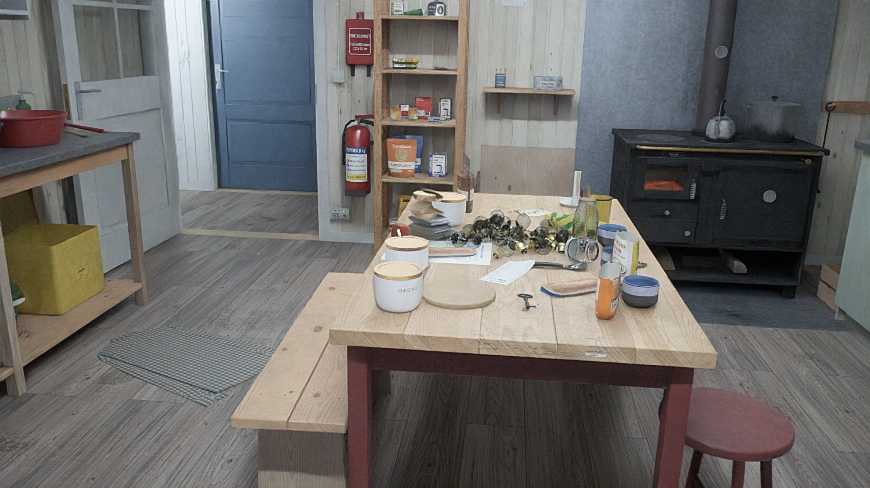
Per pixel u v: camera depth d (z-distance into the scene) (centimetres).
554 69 428.1
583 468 227.9
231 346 309.0
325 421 168.6
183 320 338.3
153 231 448.2
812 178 363.1
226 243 463.5
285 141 606.9
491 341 143.3
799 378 292.4
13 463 224.3
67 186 382.1
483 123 441.5
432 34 430.0
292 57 586.5
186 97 596.6
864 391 282.5
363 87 443.3
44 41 357.2
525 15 421.3
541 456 233.9
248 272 408.1
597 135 432.7
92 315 310.7
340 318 152.0
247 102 601.6
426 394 273.0
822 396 277.8
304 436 181.7
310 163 609.9
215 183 619.5
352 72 438.6
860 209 333.4
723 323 347.5
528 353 143.2
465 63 428.6
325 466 183.7
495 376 149.5
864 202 330.0
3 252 252.8
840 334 337.8
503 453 235.2
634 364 145.5
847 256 343.7
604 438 245.3
